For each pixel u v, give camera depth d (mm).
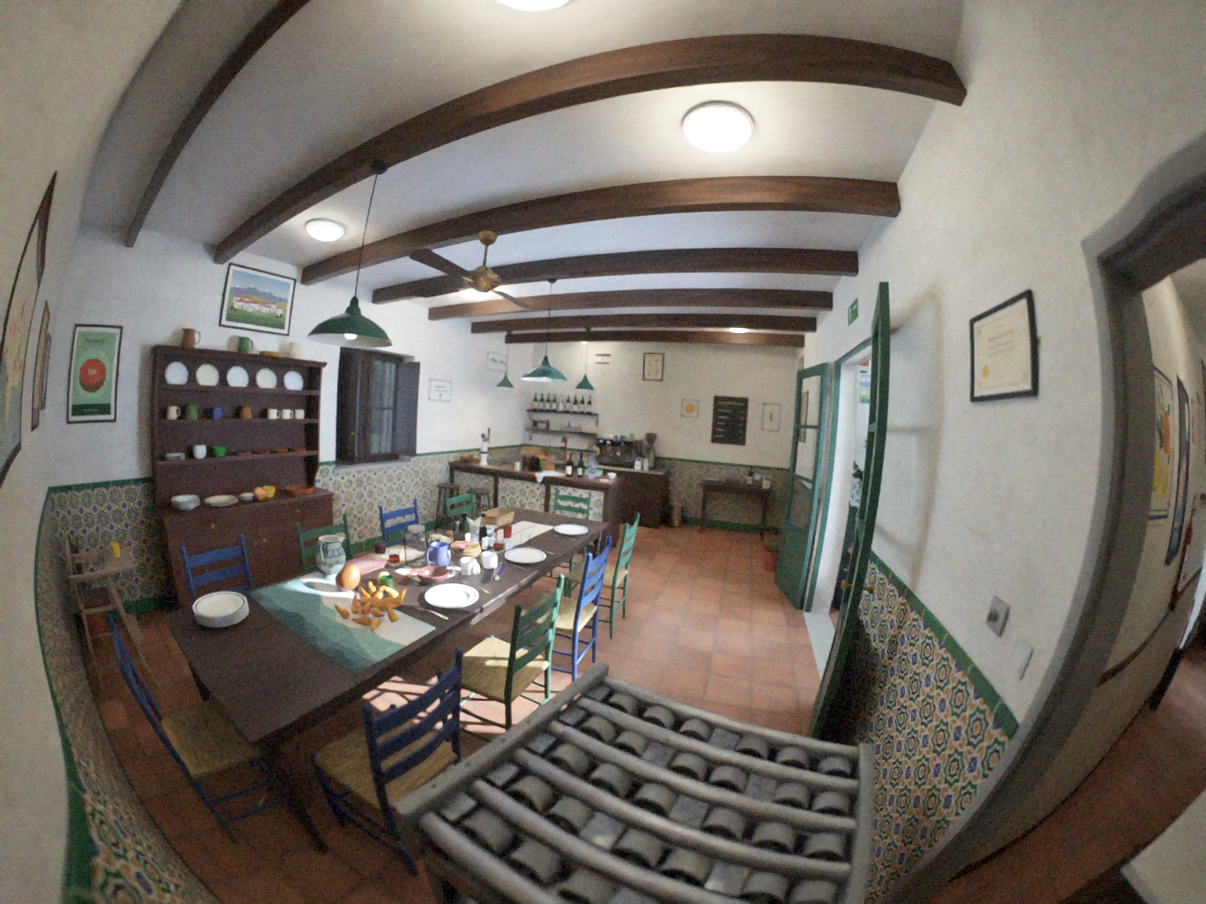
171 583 1877
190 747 686
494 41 940
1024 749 363
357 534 3959
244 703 800
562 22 868
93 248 1023
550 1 732
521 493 5009
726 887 483
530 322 5195
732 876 511
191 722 805
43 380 658
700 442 6274
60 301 796
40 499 581
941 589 1033
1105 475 353
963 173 818
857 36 688
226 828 577
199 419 2163
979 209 784
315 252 2704
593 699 1254
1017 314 682
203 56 445
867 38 677
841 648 1396
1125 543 295
